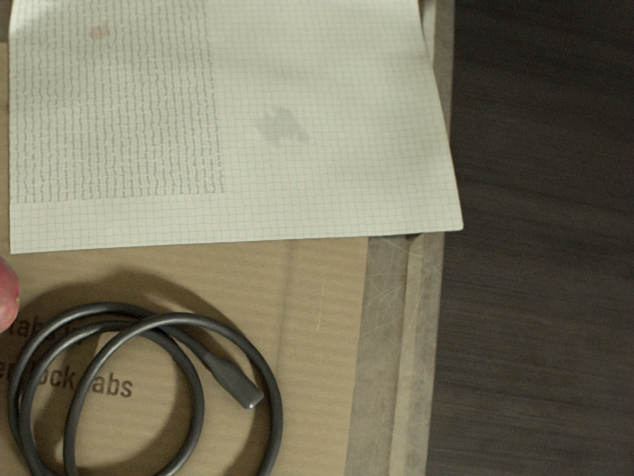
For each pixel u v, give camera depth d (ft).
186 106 1.891
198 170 1.860
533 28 5.400
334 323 1.807
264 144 1.881
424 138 1.898
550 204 5.133
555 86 5.314
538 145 5.214
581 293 5.023
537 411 4.858
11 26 1.909
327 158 1.884
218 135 1.880
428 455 4.775
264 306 1.807
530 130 5.233
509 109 5.255
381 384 1.795
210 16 1.952
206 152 1.870
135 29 1.934
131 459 1.729
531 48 5.365
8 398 1.720
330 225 1.849
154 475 1.705
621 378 4.927
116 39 1.924
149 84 1.897
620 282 5.053
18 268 1.797
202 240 1.828
